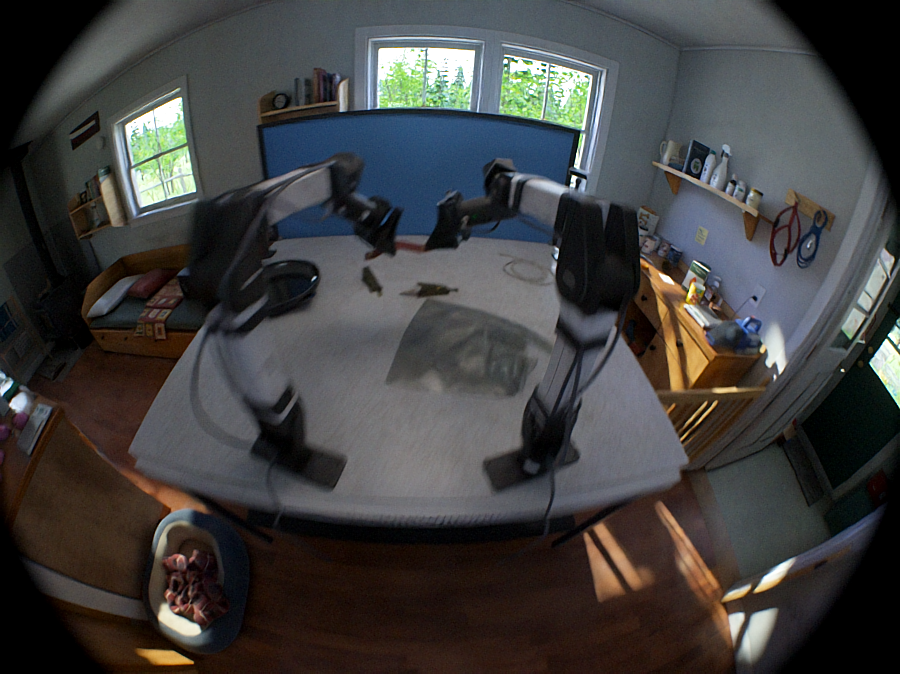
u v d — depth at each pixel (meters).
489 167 0.534
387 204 0.567
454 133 1.028
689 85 1.031
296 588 0.906
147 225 1.725
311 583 0.938
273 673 0.576
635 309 1.653
